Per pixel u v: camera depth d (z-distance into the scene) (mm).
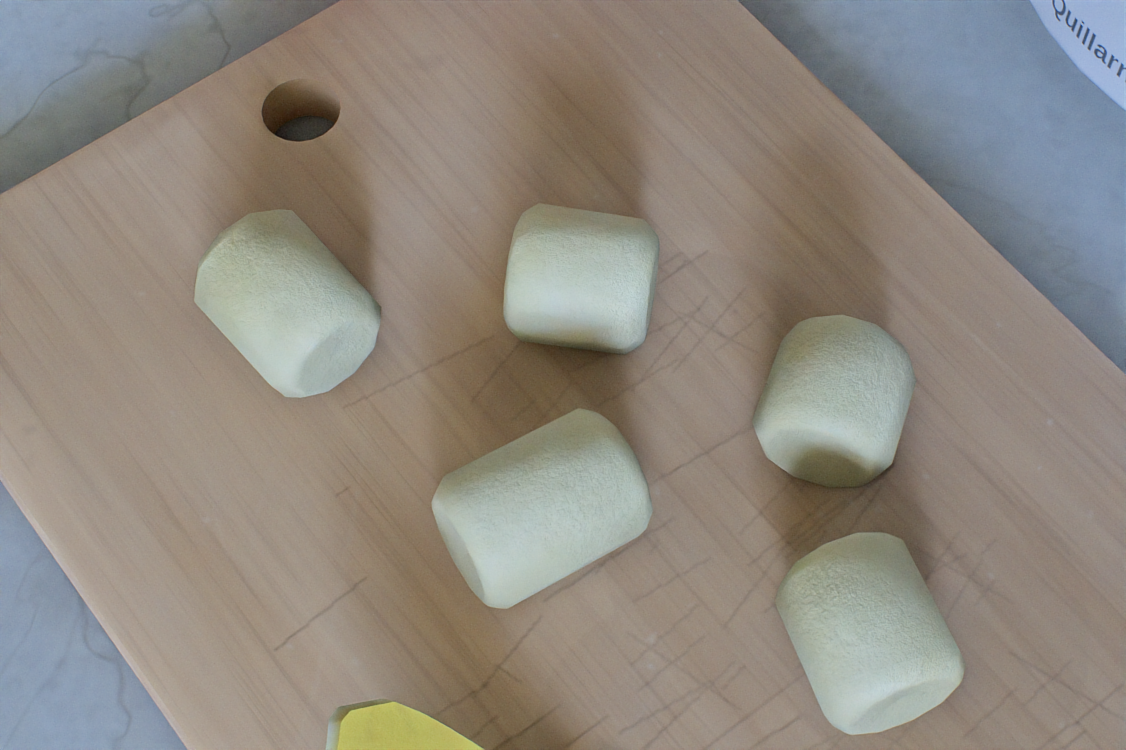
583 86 470
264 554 410
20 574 423
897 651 371
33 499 416
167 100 468
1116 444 423
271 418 426
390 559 410
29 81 488
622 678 397
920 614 377
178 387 430
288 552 411
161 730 406
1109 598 406
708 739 391
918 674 371
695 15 481
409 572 408
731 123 465
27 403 428
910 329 437
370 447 423
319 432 424
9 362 433
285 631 402
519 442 397
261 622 403
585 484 389
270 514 415
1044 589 407
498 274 444
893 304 440
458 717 393
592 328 418
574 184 456
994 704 394
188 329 437
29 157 477
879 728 386
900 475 419
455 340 436
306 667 398
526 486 388
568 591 406
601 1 483
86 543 411
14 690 410
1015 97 486
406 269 445
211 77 471
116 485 418
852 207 453
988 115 483
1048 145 479
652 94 469
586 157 460
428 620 403
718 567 409
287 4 500
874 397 400
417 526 413
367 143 462
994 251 448
